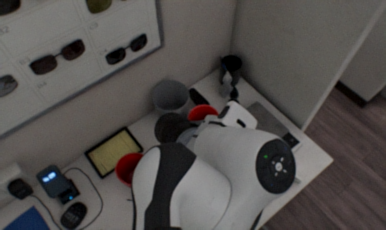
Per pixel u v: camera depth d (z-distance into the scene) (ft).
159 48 2.919
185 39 3.184
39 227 3.051
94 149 3.466
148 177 1.210
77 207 3.095
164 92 3.531
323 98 3.168
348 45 2.474
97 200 3.186
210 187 1.268
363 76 6.698
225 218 1.280
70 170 3.358
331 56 2.674
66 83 2.489
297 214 5.971
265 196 1.246
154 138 3.549
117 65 2.728
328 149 6.672
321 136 6.836
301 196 6.151
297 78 3.191
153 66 3.154
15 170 2.759
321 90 3.006
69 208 3.097
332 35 2.544
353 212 5.980
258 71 3.687
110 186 3.261
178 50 3.239
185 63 3.499
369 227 5.834
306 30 2.738
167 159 1.221
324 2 2.431
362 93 6.974
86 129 3.168
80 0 2.056
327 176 6.359
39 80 2.296
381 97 7.357
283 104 3.650
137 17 2.486
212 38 3.498
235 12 3.411
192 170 1.247
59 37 2.150
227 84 3.646
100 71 2.643
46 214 3.117
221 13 3.273
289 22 2.848
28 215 3.112
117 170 3.049
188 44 3.280
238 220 1.286
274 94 3.685
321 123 7.007
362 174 6.374
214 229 1.278
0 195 2.795
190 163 1.253
